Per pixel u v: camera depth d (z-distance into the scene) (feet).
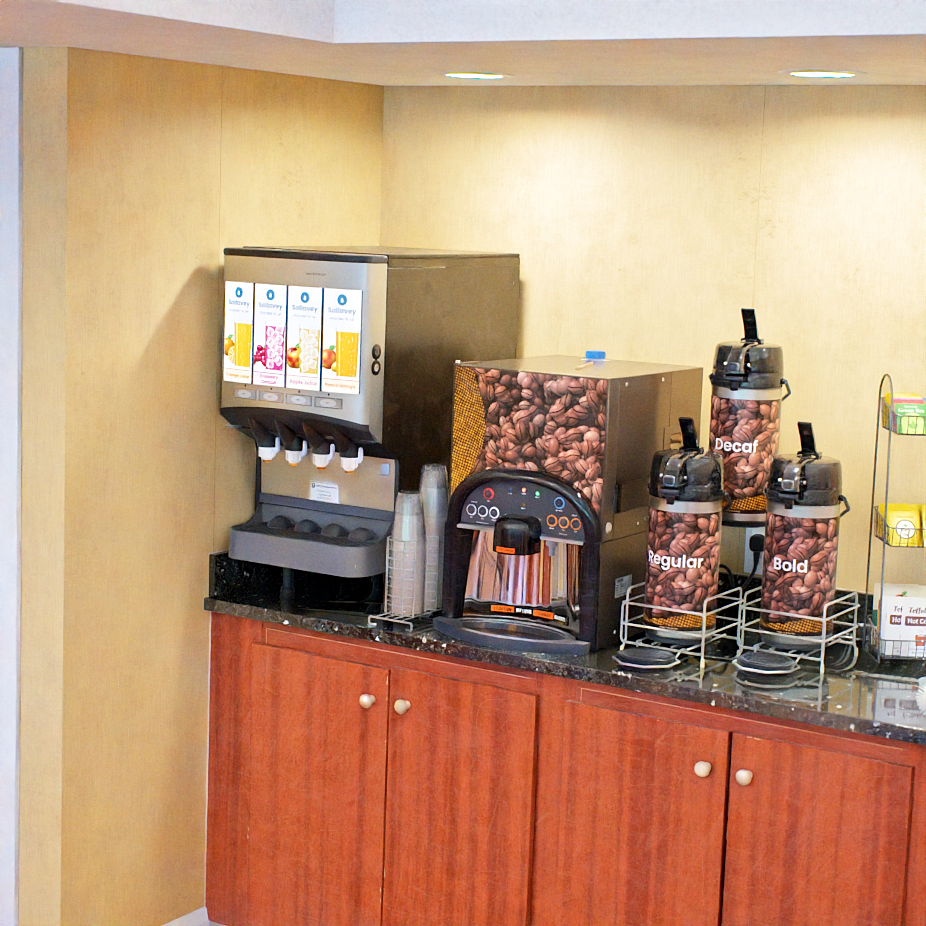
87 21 10.699
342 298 13.431
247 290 13.867
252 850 14.490
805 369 14.024
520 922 13.240
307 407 13.660
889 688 12.477
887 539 13.082
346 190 15.488
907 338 13.588
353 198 15.580
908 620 13.163
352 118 15.456
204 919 14.846
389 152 15.811
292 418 13.771
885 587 13.374
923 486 13.628
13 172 13.009
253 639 14.369
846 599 13.954
